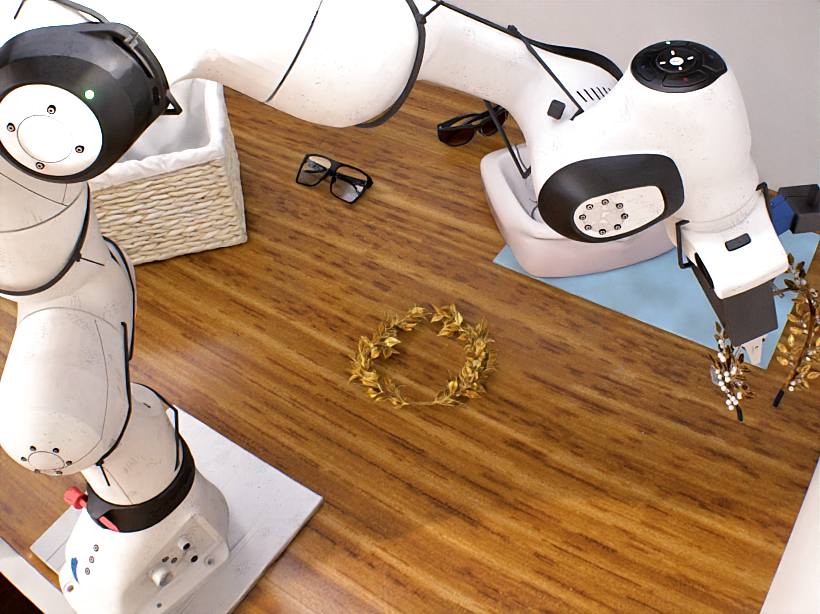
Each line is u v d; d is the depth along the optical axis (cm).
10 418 64.0
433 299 125.8
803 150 133.6
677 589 89.7
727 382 83.8
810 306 87.7
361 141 156.7
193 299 127.4
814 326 89.4
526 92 71.2
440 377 114.7
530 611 88.8
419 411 110.5
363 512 99.2
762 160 139.2
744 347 81.8
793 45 123.9
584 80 69.0
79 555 85.9
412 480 102.4
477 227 137.5
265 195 145.9
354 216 140.7
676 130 60.6
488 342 117.4
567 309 123.1
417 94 168.0
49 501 100.3
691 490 99.3
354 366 115.6
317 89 54.2
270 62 52.4
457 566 93.4
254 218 141.4
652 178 61.7
